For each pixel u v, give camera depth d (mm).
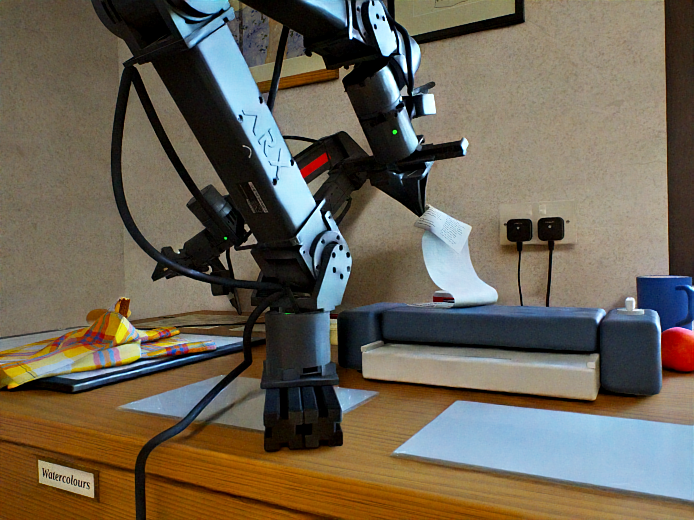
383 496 359
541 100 1138
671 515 313
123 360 707
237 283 484
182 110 445
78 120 1606
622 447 410
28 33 1481
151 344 858
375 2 586
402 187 712
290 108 1430
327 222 528
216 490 429
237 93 434
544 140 1137
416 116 727
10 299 1429
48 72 1528
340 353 701
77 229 1599
